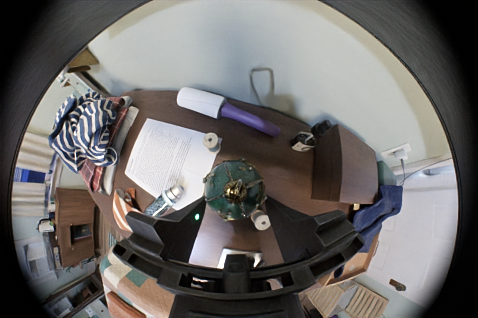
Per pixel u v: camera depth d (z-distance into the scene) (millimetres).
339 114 182
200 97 194
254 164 214
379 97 74
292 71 154
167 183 197
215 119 238
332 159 159
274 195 199
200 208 97
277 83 197
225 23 95
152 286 338
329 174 159
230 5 63
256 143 225
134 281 278
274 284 134
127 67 183
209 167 210
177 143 220
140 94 269
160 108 247
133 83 271
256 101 276
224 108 204
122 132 209
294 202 195
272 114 246
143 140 221
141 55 151
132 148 214
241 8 66
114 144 191
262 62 160
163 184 196
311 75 141
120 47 103
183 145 220
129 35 82
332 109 183
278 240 75
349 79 98
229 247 168
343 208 186
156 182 196
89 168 128
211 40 131
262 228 144
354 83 97
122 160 204
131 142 219
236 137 227
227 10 71
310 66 125
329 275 107
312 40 80
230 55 162
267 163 215
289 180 207
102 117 114
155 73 226
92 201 621
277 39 105
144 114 243
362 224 135
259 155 219
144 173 199
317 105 200
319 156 204
